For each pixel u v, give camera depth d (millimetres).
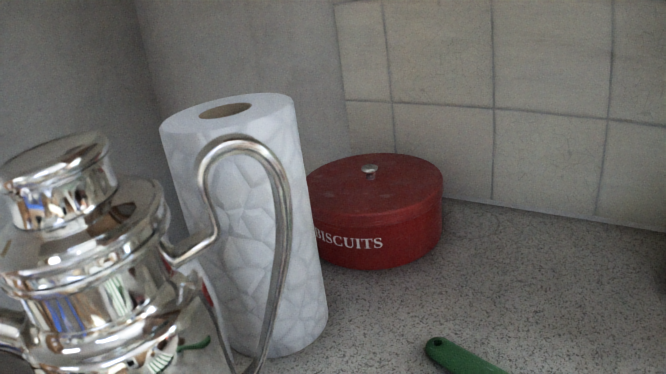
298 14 641
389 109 618
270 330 260
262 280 345
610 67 419
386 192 491
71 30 742
